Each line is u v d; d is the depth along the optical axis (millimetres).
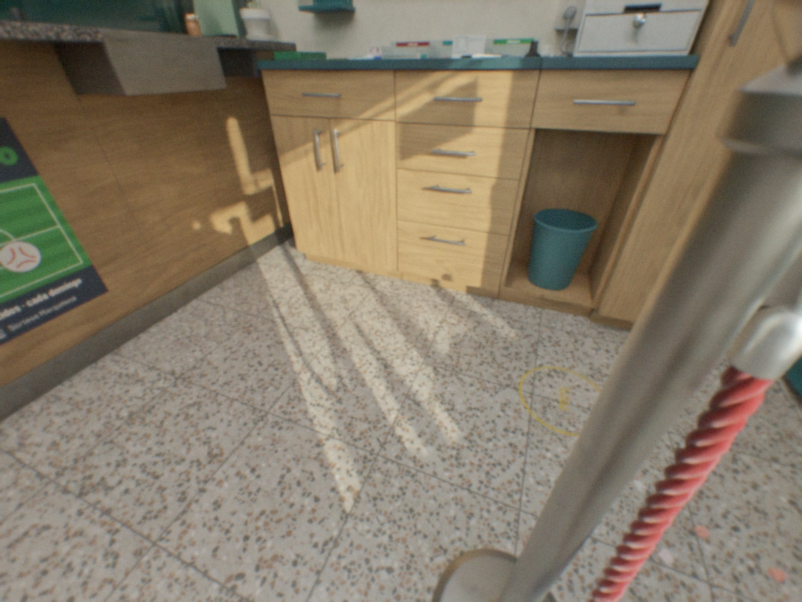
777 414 1096
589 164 1415
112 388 1200
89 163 1169
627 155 1351
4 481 934
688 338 208
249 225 1890
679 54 969
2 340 1059
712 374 1238
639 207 1150
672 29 947
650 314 225
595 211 1500
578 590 734
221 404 1141
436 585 732
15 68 966
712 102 944
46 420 1094
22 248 1057
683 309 204
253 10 1451
